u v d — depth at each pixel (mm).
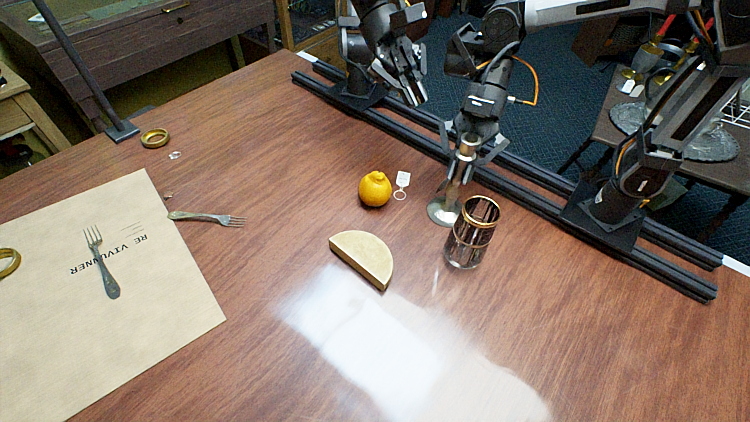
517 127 2368
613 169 652
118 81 1295
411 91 630
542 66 2910
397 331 575
